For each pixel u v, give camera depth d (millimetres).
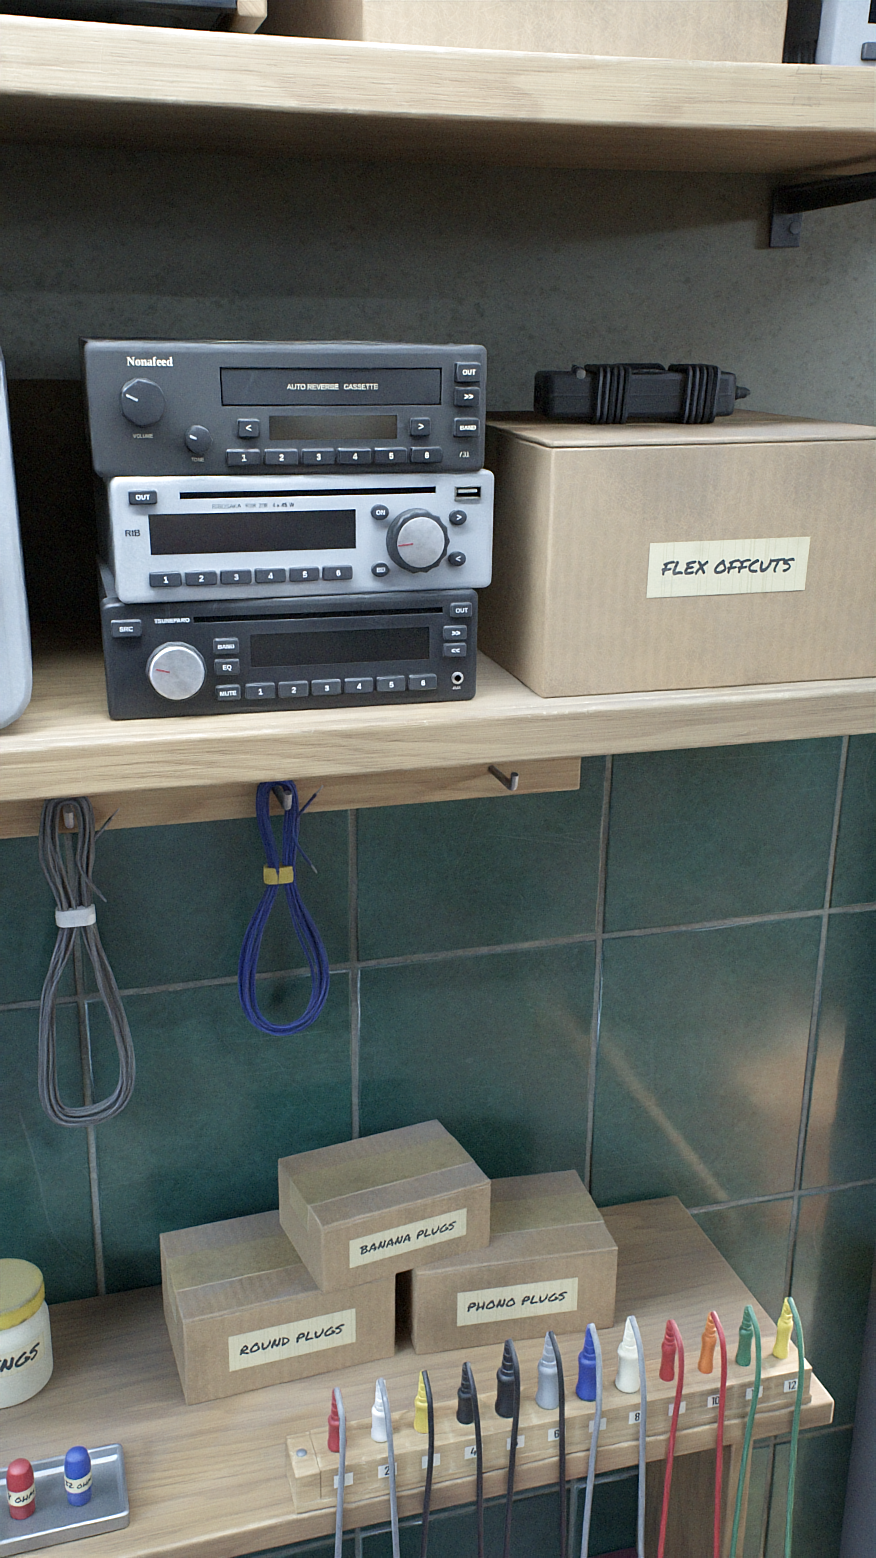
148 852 987
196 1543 877
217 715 705
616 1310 1075
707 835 1111
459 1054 1114
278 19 768
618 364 815
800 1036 1203
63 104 652
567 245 932
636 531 723
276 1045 1065
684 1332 1054
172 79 578
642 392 792
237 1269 1005
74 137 779
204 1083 1059
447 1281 1011
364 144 786
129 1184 1069
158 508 661
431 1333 1023
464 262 917
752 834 1123
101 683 762
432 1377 1007
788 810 1125
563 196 921
